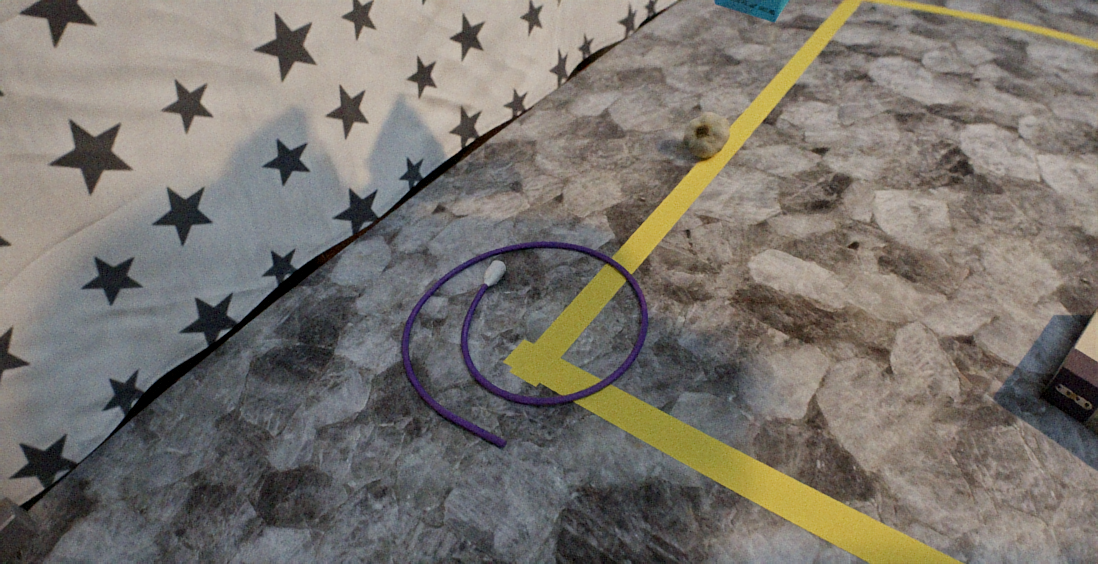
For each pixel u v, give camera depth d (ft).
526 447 1.298
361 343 1.594
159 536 1.237
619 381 1.392
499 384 1.433
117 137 1.273
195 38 1.356
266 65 1.515
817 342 1.397
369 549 1.171
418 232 1.925
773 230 1.705
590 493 1.201
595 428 1.309
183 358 1.629
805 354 1.377
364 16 1.712
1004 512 1.038
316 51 1.605
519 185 2.045
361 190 1.915
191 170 1.463
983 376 1.259
